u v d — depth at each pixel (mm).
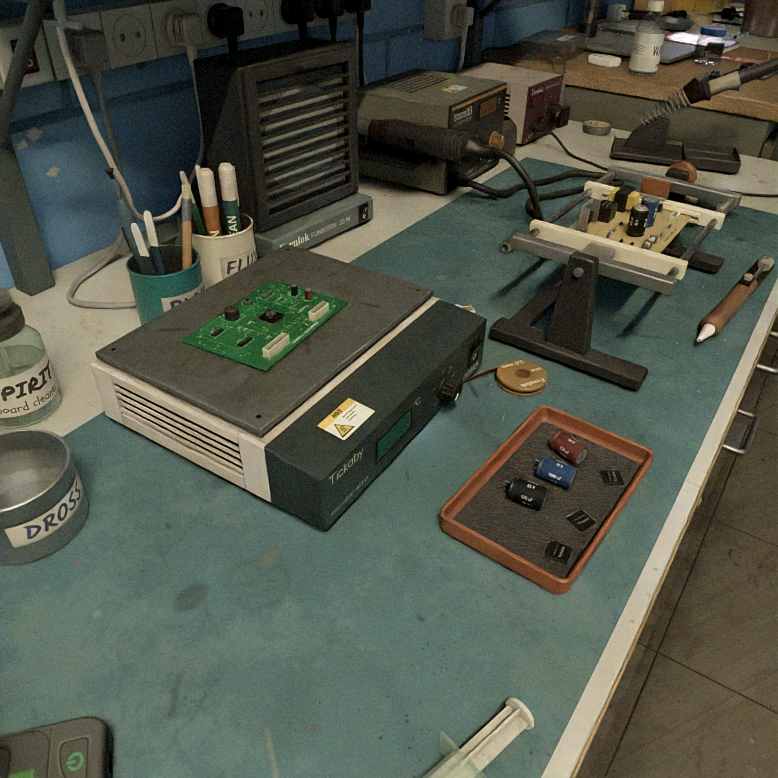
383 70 1135
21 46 508
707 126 1167
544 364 607
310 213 793
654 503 472
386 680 364
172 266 645
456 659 374
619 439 504
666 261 559
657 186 661
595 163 1047
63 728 326
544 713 350
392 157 895
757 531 1475
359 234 828
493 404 559
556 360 602
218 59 675
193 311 539
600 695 360
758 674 1200
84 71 653
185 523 451
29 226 666
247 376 470
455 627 391
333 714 348
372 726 343
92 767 312
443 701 355
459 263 765
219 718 345
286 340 495
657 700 1162
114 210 800
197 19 704
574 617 397
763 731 1116
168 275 584
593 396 570
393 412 466
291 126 729
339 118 783
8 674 360
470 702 354
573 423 524
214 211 648
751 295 718
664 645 1249
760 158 1106
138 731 338
